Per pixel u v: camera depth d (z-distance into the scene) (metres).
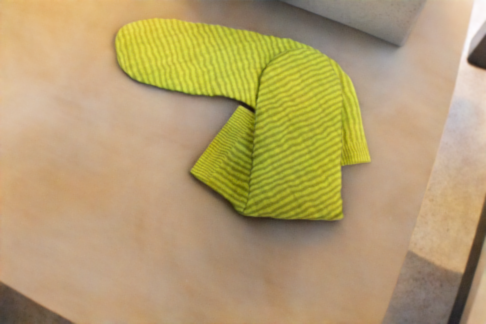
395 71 0.429
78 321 0.361
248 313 0.364
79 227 0.385
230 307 0.366
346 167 0.401
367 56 0.434
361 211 0.389
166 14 0.448
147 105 0.419
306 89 0.412
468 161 0.655
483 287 0.368
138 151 0.405
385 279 0.371
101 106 0.419
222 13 0.448
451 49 0.437
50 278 0.372
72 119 0.415
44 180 0.398
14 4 0.457
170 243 0.381
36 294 0.367
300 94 0.410
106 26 0.445
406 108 0.417
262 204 0.371
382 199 0.392
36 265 0.375
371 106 0.418
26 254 0.378
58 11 0.452
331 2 0.420
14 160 0.403
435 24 0.446
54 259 0.377
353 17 0.426
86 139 0.409
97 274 0.373
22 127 0.413
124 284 0.371
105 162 0.402
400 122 0.413
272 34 0.441
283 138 0.395
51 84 0.426
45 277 0.372
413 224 0.385
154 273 0.374
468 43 0.717
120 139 0.409
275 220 0.387
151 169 0.400
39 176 0.399
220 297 0.368
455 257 0.613
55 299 0.366
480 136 0.667
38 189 0.395
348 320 0.362
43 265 0.375
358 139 0.400
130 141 0.408
